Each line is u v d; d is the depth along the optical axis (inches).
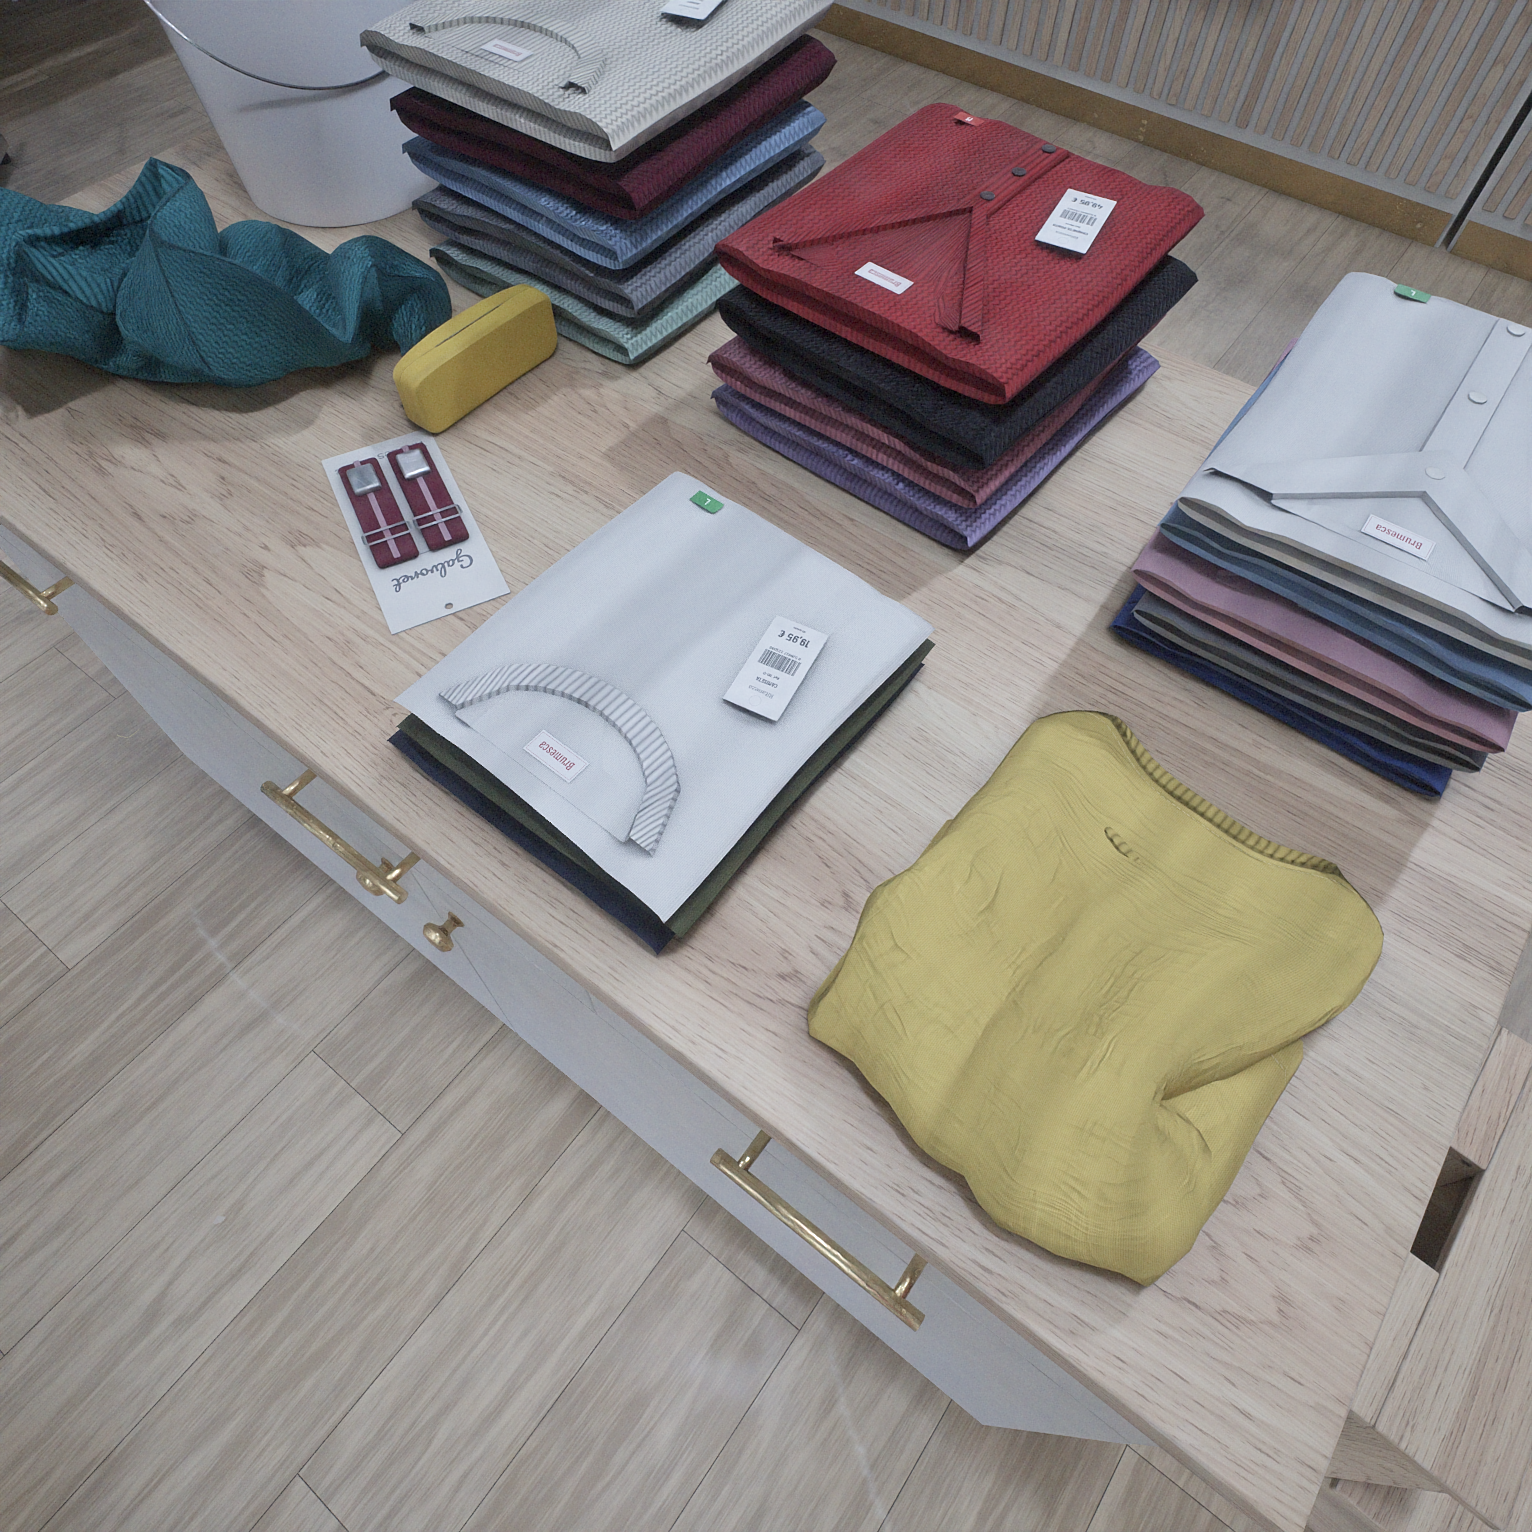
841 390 30.23
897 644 26.65
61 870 62.35
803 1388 48.24
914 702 29.10
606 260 33.48
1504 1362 32.75
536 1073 56.03
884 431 30.32
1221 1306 20.98
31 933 60.14
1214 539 26.01
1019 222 30.24
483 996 50.97
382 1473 46.33
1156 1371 20.35
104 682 69.99
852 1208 28.42
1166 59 101.78
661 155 31.74
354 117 38.34
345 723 28.54
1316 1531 45.19
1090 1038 22.15
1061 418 31.52
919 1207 21.94
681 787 24.30
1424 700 24.92
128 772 66.14
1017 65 111.82
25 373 36.52
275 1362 48.61
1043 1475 46.51
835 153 107.90
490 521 32.79
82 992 58.25
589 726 25.08
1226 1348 20.58
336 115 37.98
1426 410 26.61
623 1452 46.84
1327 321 28.80
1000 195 30.88
